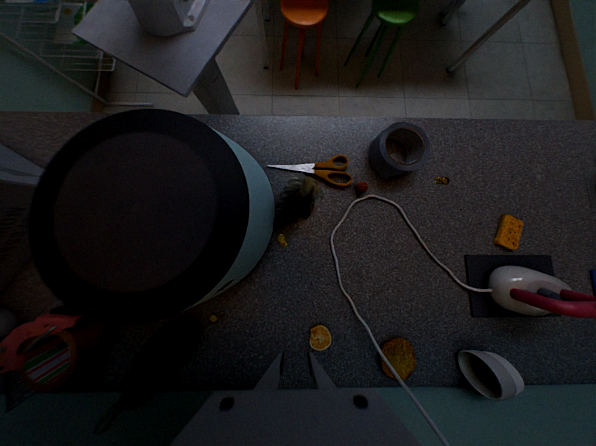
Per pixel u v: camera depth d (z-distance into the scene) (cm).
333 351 32.1
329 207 35.4
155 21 36.3
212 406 7.1
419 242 34.9
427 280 34.0
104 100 127.4
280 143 36.8
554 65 144.9
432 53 143.8
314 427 5.8
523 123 38.6
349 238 34.7
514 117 138.2
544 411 28.3
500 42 146.5
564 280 34.6
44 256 20.1
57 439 24.4
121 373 30.9
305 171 35.4
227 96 66.3
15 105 89.1
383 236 34.9
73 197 20.7
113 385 30.6
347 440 5.2
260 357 31.7
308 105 135.6
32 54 91.4
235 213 21.3
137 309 19.7
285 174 36.0
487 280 33.2
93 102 124.5
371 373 31.8
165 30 37.8
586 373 32.6
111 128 22.1
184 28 38.4
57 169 21.4
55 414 27.6
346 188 35.9
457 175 36.8
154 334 31.8
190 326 32.1
